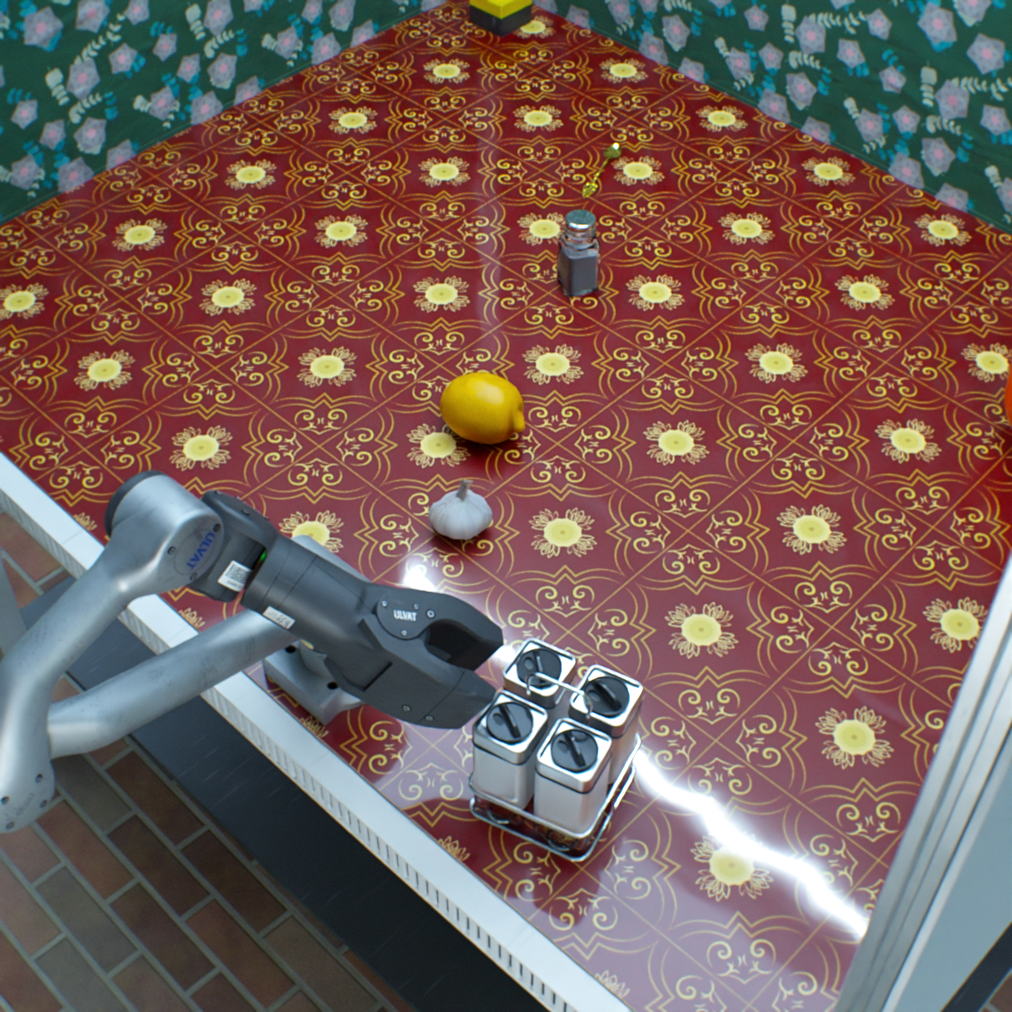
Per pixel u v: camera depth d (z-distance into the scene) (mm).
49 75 1827
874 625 1453
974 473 1597
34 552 2670
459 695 1180
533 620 1454
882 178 1978
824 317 1775
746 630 1448
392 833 1293
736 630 1448
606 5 2188
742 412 1660
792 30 1969
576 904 1244
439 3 2291
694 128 2054
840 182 1970
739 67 2071
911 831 777
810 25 1943
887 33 1863
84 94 1883
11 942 2141
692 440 1628
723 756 1347
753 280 1822
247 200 1929
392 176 1967
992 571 1501
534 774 1258
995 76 1783
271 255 1849
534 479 1586
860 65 1921
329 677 1374
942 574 1498
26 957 2125
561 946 1217
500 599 1472
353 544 1520
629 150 2014
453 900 1249
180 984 2103
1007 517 1553
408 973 1873
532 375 1698
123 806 2308
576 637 1440
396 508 1555
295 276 1820
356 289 1803
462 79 2138
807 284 1818
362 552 1513
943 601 1474
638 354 1725
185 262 1839
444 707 1197
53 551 1557
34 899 2192
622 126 2055
